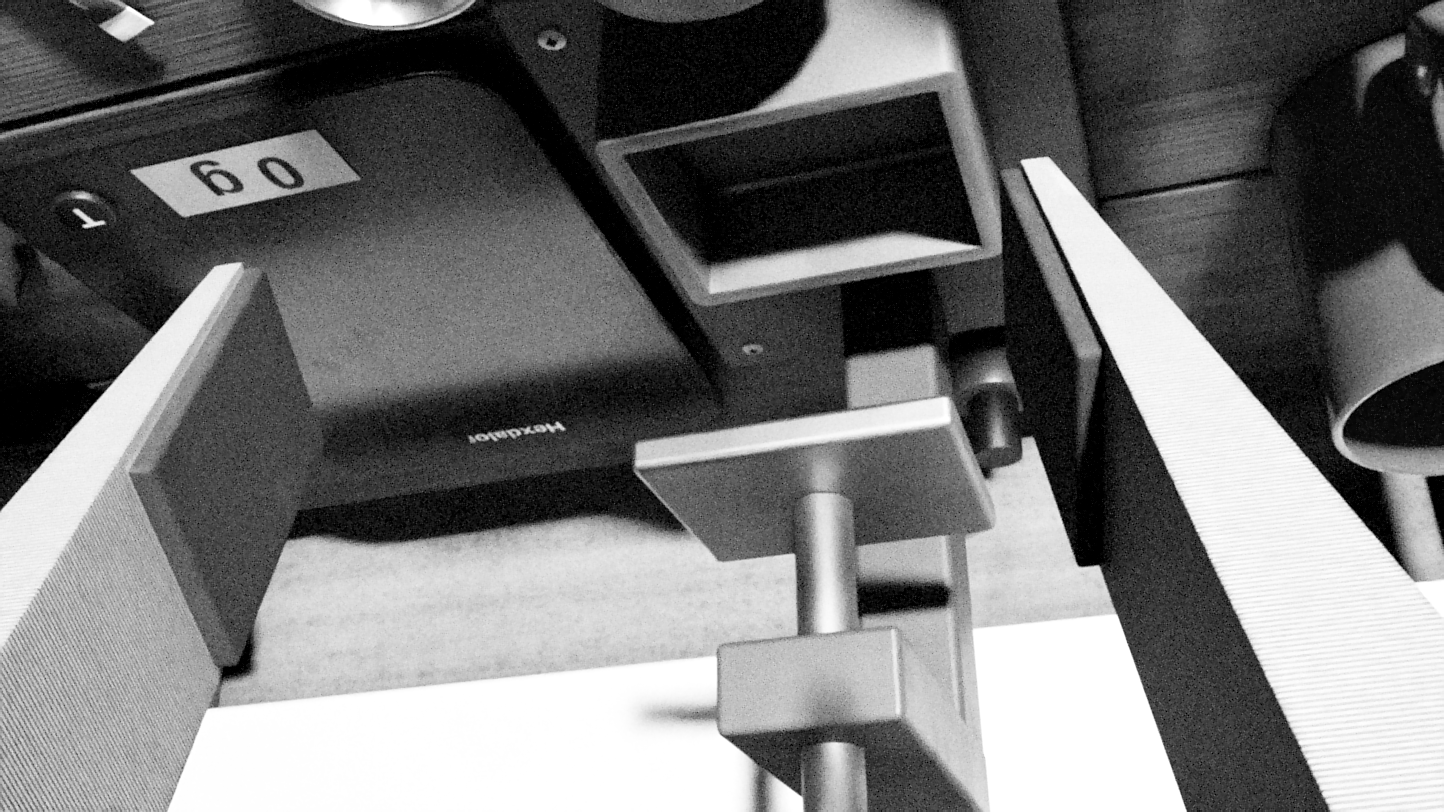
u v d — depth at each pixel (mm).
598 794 562
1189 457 87
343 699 616
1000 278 471
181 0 370
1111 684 521
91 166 403
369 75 373
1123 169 439
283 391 132
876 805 354
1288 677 71
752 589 630
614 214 457
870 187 407
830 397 571
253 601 120
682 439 312
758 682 294
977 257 390
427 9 298
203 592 111
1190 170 439
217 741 626
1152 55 393
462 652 661
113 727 99
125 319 513
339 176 408
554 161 405
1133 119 417
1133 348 98
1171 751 95
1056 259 113
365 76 374
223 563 115
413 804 584
